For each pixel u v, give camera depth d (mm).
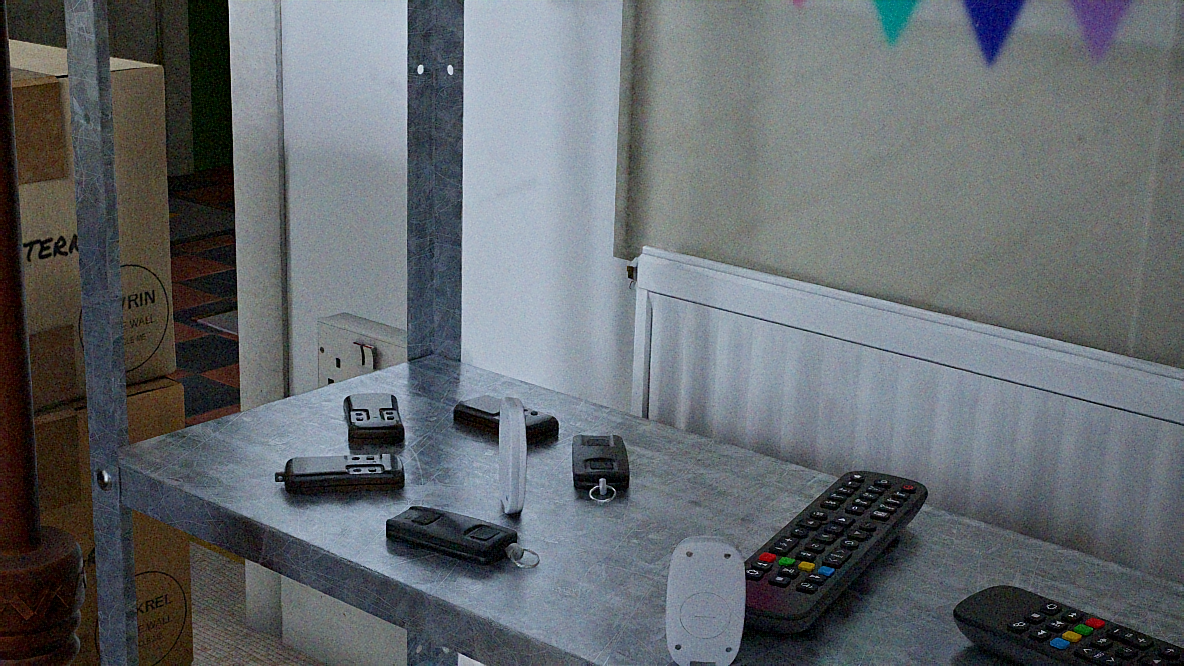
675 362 1466
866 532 986
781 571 934
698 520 1047
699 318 1432
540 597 941
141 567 1360
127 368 1331
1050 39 1261
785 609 894
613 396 1599
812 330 1363
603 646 890
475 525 999
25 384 857
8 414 855
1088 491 1249
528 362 1659
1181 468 1201
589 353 1607
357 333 1750
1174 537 1215
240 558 2168
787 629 892
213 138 4292
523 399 1242
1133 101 1231
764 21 1412
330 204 1792
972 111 1311
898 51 1340
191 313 3148
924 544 1023
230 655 1934
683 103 1480
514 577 964
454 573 966
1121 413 1214
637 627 911
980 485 1296
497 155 1630
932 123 1334
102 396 1096
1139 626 931
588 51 1535
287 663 1921
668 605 861
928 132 1338
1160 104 1219
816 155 1406
